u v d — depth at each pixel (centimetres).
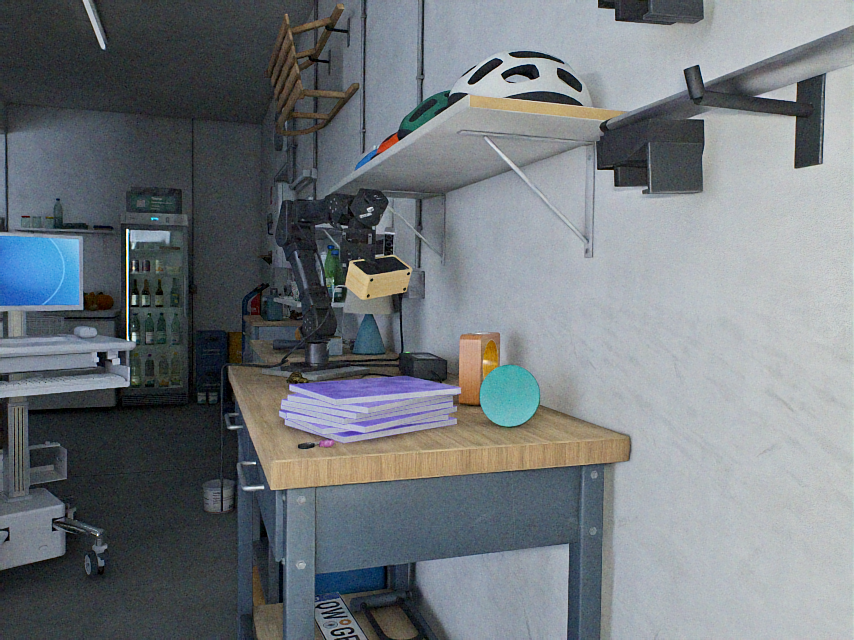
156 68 517.1
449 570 188.3
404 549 101.7
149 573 270.2
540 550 139.1
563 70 110.1
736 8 89.0
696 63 96.1
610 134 91.7
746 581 87.4
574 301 126.7
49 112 636.4
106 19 421.0
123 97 600.5
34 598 247.8
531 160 138.9
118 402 646.3
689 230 97.4
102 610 239.5
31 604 243.3
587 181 121.6
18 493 272.1
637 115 87.9
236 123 689.3
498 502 106.2
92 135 648.6
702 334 95.0
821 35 77.0
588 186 121.3
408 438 105.3
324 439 103.9
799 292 79.8
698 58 95.7
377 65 261.1
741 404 88.2
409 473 97.4
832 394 75.7
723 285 91.2
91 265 652.9
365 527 99.6
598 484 110.9
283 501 98.4
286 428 111.3
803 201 79.3
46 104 628.1
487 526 105.8
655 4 86.5
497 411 115.3
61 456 296.9
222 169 686.8
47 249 265.8
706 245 94.2
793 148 80.6
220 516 336.8
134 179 661.7
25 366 233.3
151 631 225.6
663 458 102.8
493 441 104.0
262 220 686.7
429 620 204.2
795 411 80.3
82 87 570.9
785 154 81.7
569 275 128.4
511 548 107.3
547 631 136.4
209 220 684.9
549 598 135.6
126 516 335.0
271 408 128.7
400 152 132.3
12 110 626.9
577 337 125.8
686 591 98.1
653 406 105.1
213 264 687.8
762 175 85.0
